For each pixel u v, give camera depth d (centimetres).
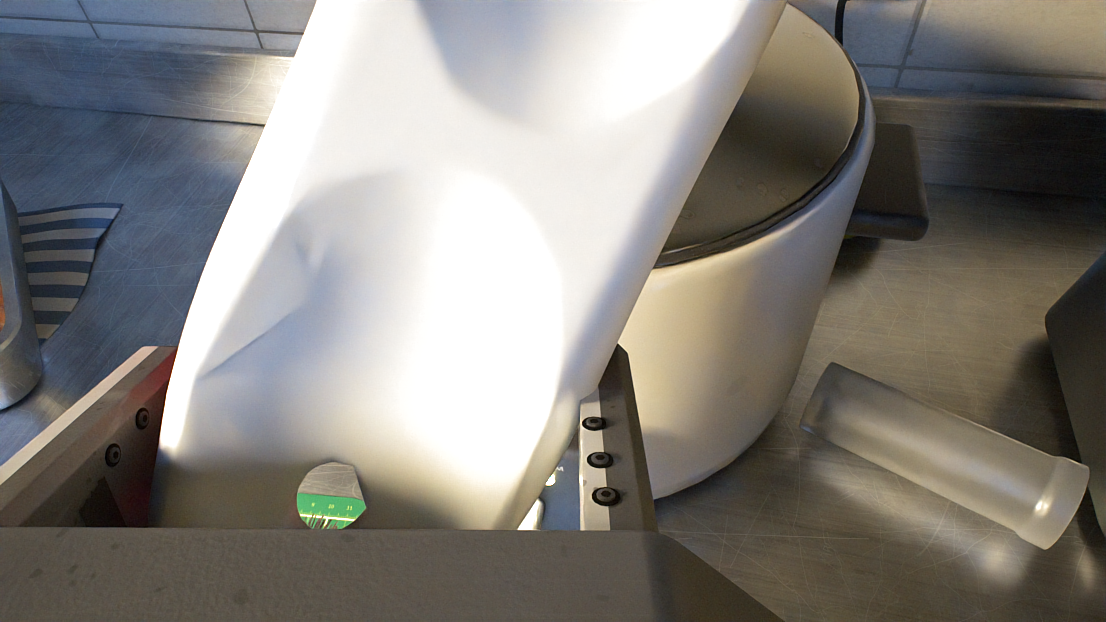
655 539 7.0
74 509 10.3
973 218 61.5
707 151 10.8
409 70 9.9
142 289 63.4
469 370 11.3
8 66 82.2
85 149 79.0
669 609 6.3
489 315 11.0
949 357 52.2
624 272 10.7
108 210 71.1
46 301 63.1
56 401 55.7
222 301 10.5
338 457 11.7
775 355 38.1
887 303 56.0
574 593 6.5
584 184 10.3
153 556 7.0
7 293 54.3
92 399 11.8
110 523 11.1
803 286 35.0
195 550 7.0
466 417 11.5
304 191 10.1
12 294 54.2
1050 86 57.7
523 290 10.8
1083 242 58.7
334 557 6.9
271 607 6.4
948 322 54.3
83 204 72.1
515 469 11.2
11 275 55.7
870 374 51.7
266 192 10.2
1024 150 60.2
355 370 11.4
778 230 30.9
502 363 11.2
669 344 32.6
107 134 80.7
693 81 10.2
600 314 10.8
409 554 6.9
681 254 29.8
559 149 10.2
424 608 6.4
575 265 10.5
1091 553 42.2
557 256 10.5
